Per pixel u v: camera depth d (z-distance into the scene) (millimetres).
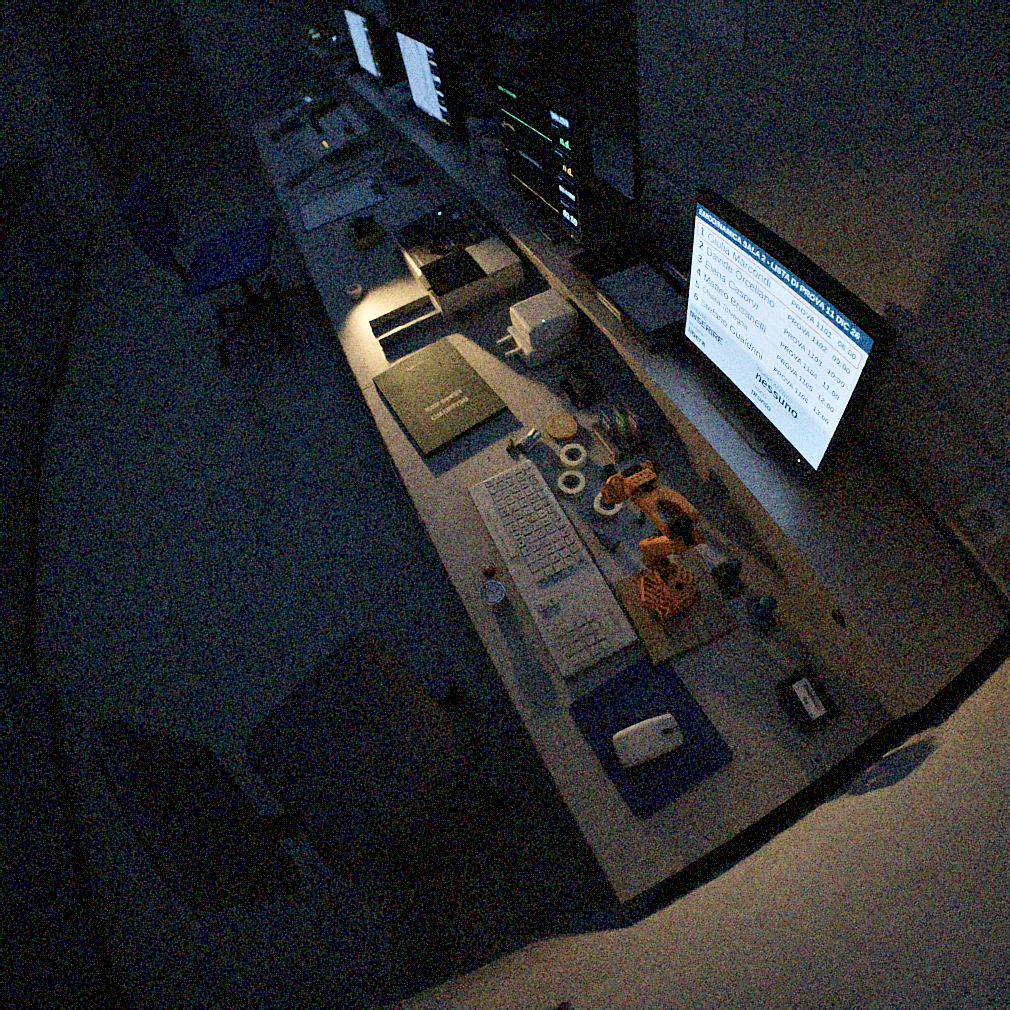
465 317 1521
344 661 1369
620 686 972
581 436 1265
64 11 3481
